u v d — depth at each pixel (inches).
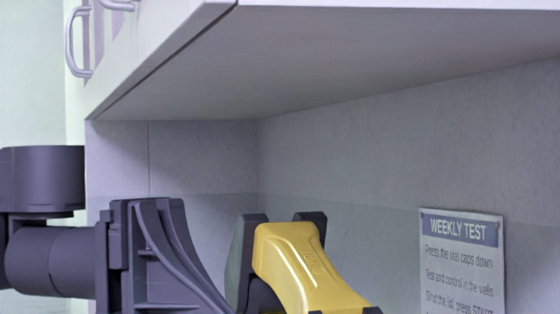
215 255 78.27
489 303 38.62
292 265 38.34
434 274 43.91
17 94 148.82
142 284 29.73
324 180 60.80
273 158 73.67
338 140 57.83
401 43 28.54
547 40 28.54
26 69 149.11
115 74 43.79
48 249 31.19
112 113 64.16
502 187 37.65
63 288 31.07
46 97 149.77
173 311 29.49
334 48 29.46
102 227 29.43
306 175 64.81
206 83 41.47
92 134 76.10
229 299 43.72
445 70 37.65
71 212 32.31
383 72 37.96
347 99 54.45
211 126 78.18
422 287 45.31
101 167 76.26
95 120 73.72
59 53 150.19
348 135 55.97
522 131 36.01
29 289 31.96
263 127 76.67
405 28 25.27
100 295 29.52
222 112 65.80
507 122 37.13
